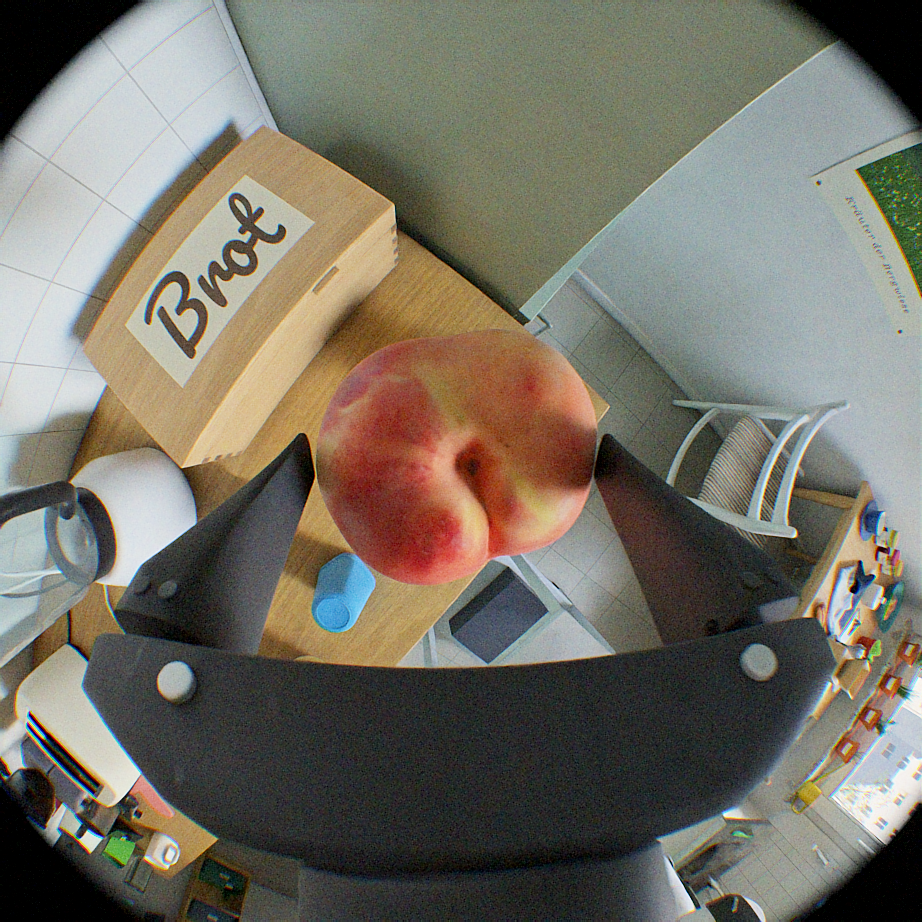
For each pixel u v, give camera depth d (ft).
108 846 1.270
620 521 0.359
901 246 1.047
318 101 0.875
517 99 0.561
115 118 0.489
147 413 0.975
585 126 0.538
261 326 1.005
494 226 1.105
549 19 0.332
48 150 0.352
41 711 0.859
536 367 0.361
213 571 0.209
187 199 0.904
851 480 3.127
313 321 1.216
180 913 2.549
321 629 1.618
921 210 0.736
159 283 0.930
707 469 5.090
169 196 0.982
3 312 0.547
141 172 0.767
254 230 0.962
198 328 0.973
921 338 1.319
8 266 0.474
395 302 1.517
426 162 0.969
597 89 0.437
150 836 1.604
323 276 1.020
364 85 0.717
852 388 2.318
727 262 2.545
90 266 0.848
